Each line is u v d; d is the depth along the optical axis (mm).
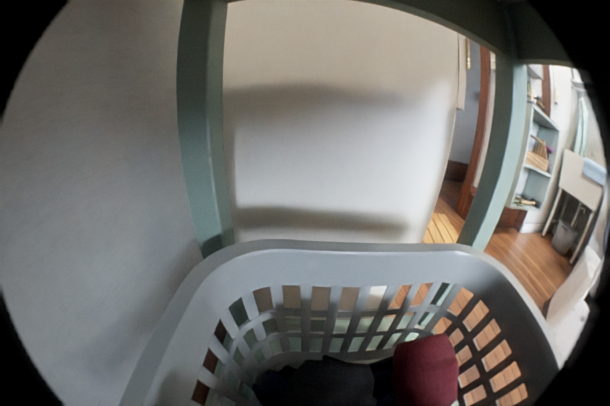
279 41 234
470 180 1139
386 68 242
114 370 103
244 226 383
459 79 229
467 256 185
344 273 204
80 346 73
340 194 343
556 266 549
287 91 271
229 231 261
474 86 1571
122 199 165
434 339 133
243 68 255
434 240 919
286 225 377
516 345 84
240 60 249
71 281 88
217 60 163
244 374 183
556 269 527
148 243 212
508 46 97
